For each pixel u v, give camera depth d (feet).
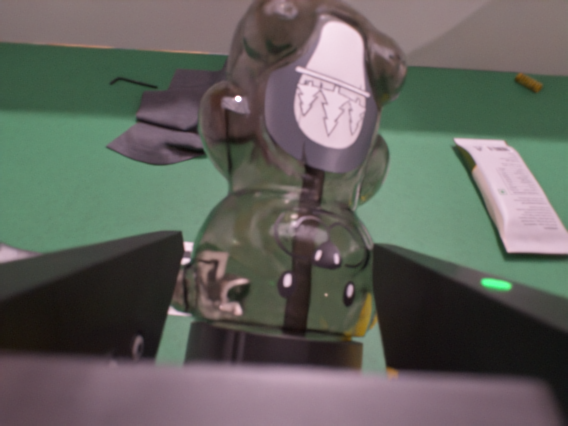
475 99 1.954
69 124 1.628
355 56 0.456
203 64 2.020
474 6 1.900
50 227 1.269
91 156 1.506
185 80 1.890
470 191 1.504
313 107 0.431
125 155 1.513
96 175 1.439
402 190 1.485
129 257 0.261
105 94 1.788
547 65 2.138
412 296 0.297
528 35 2.009
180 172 1.476
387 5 1.901
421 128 1.760
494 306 0.189
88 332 0.207
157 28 2.000
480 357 0.199
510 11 1.916
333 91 0.438
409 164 1.588
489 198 1.409
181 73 1.934
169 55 2.061
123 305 0.256
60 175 1.428
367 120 0.470
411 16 1.941
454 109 1.881
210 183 1.447
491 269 1.264
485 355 0.194
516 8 1.905
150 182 1.432
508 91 2.027
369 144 0.484
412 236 1.337
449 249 1.309
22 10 1.933
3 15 1.953
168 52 2.082
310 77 0.434
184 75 1.922
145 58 2.026
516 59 2.113
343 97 0.442
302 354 0.352
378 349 1.063
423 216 1.402
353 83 0.451
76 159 1.489
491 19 1.948
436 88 2.002
